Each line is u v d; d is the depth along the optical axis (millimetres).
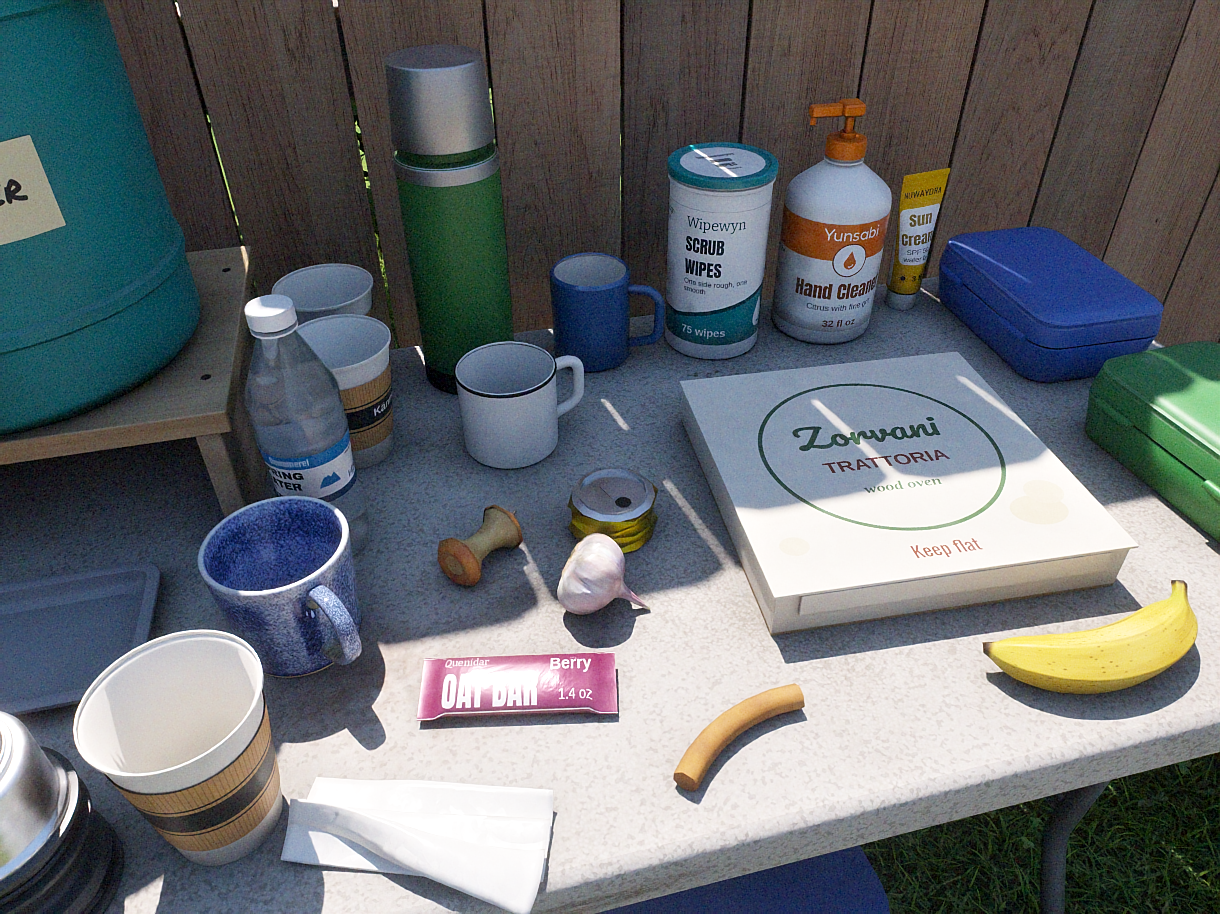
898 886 1237
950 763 549
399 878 496
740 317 893
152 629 641
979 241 964
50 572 687
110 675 473
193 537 717
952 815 557
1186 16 1096
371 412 750
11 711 565
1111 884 1235
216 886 494
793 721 574
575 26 931
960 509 668
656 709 583
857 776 543
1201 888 1209
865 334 958
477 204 765
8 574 686
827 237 867
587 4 921
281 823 523
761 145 1061
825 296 904
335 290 863
